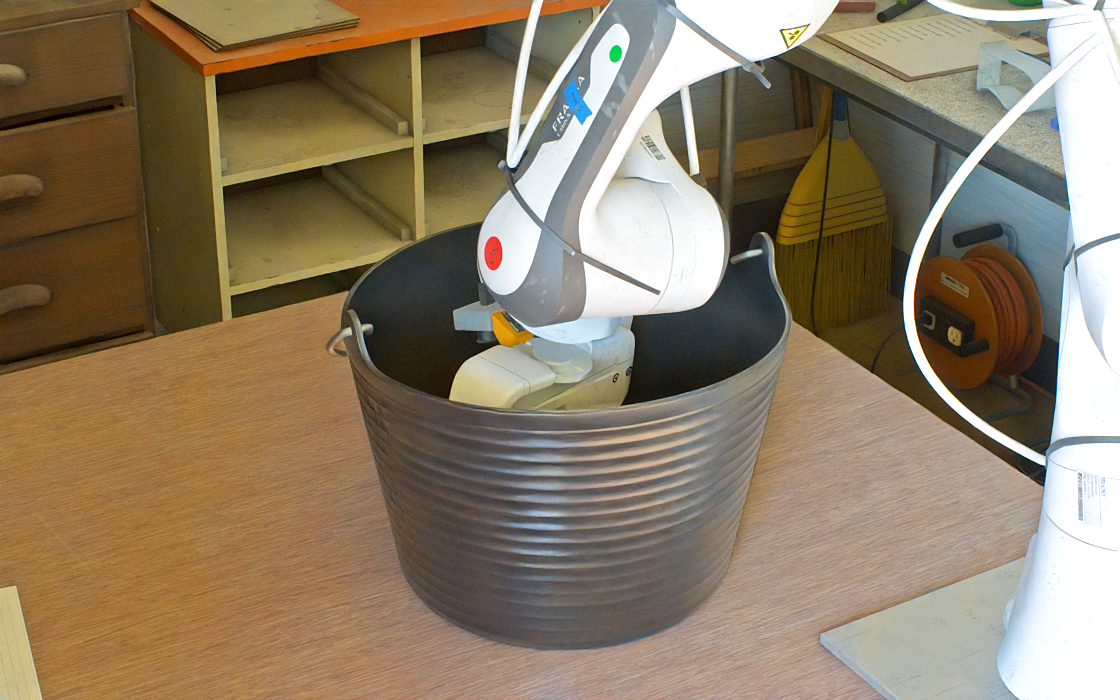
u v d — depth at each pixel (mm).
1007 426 3490
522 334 1552
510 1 3236
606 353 1573
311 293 3572
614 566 1439
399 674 1465
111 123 2821
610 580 1446
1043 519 1388
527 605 1458
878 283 3834
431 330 1619
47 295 2898
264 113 3322
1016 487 1700
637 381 1667
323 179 3554
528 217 1331
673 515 1433
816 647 1496
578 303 1350
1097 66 1198
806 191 3652
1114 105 1201
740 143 3824
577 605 1456
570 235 1323
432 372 1627
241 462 1733
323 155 3155
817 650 1492
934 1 1259
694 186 1411
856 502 1679
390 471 1468
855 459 1742
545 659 1482
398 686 1452
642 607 1474
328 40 3062
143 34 3218
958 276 3464
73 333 2957
